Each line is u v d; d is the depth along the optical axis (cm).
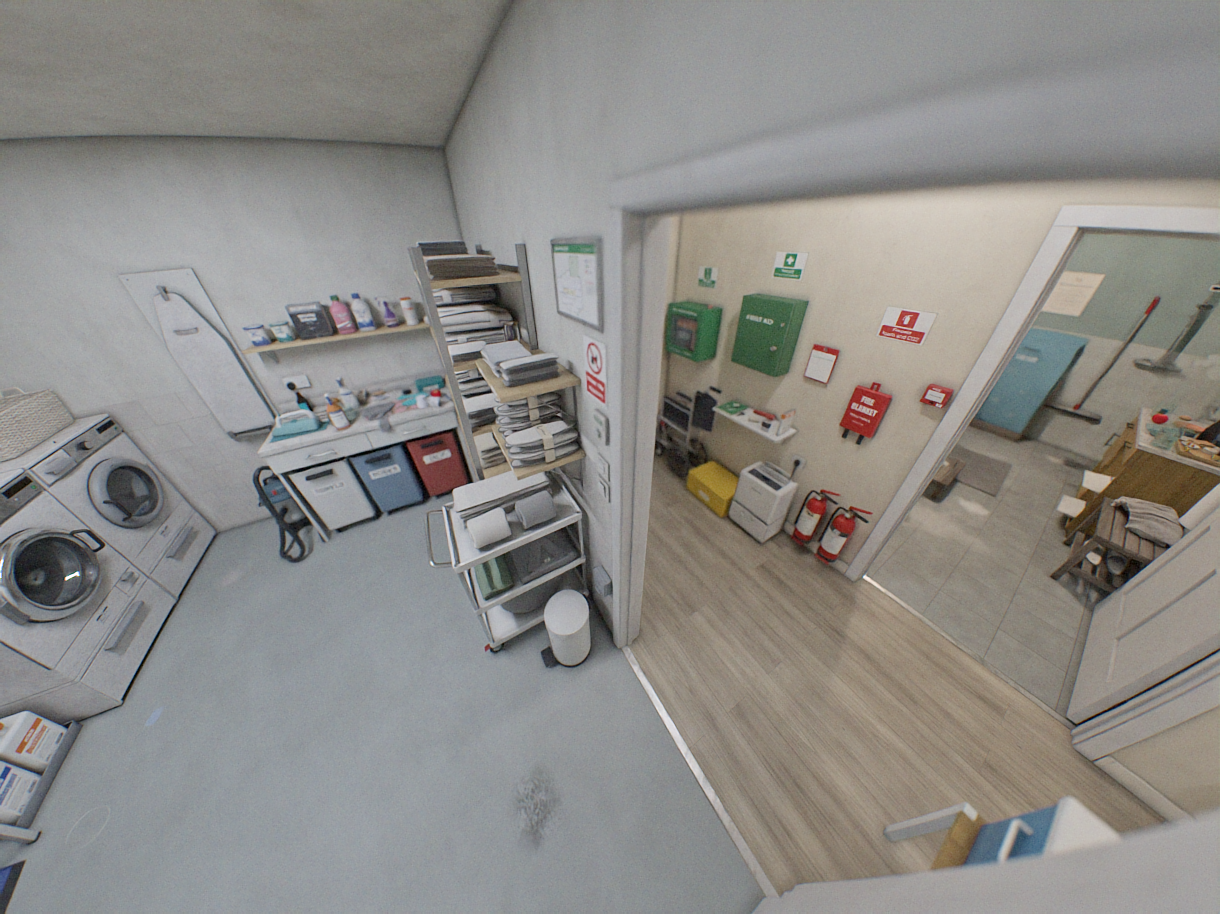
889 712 143.2
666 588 202.7
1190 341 235.9
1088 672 142.0
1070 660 154.7
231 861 104.9
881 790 121.0
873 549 185.4
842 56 30.3
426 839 113.2
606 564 150.8
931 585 197.3
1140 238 245.0
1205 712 91.6
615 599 149.4
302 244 199.8
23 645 115.4
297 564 220.0
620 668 164.3
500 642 164.0
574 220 87.0
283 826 114.1
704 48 42.2
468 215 203.7
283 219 190.2
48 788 114.6
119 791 117.7
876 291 152.0
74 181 142.4
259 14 78.7
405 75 117.9
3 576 113.7
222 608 191.0
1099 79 18.1
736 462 266.9
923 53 25.5
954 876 50.9
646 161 57.9
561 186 87.9
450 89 131.6
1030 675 150.9
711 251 229.7
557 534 177.0
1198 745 93.6
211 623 182.6
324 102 135.1
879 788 121.6
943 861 76.0
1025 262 108.9
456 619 187.3
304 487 213.6
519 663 166.9
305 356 226.3
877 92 29.0
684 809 120.0
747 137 41.0
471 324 153.2
